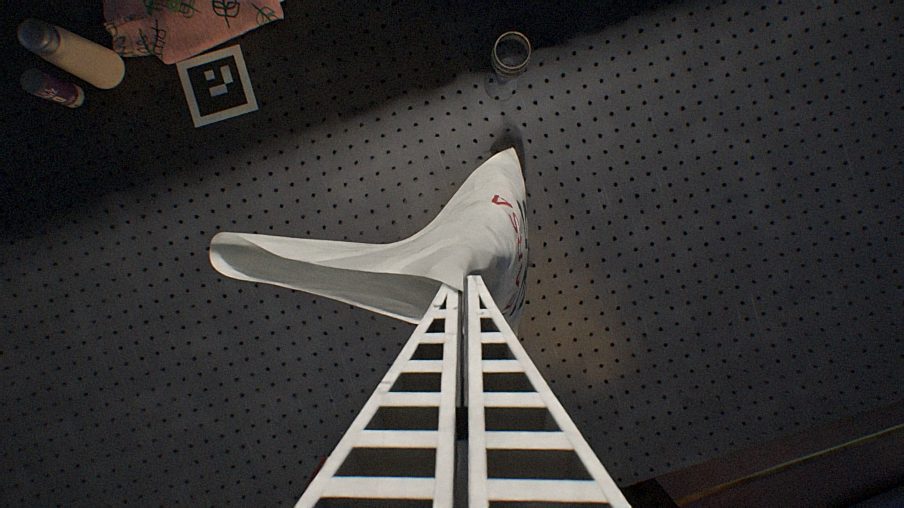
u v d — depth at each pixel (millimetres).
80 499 612
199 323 603
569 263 591
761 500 1477
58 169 592
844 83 577
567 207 588
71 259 601
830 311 590
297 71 584
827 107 579
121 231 595
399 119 585
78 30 584
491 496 71
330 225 592
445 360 99
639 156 584
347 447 81
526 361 97
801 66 577
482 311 114
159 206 593
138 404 605
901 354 594
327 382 601
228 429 605
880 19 573
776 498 1476
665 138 583
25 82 527
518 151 585
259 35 582
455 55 581
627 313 593
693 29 576
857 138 580
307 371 601
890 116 579
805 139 581
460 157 586
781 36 575
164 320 600
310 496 73
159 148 590
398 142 586
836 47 575
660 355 595
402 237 592
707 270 590
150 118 588
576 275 592
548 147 585
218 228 599
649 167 584
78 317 601
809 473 1472
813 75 577
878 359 592
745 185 584
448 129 585
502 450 79
